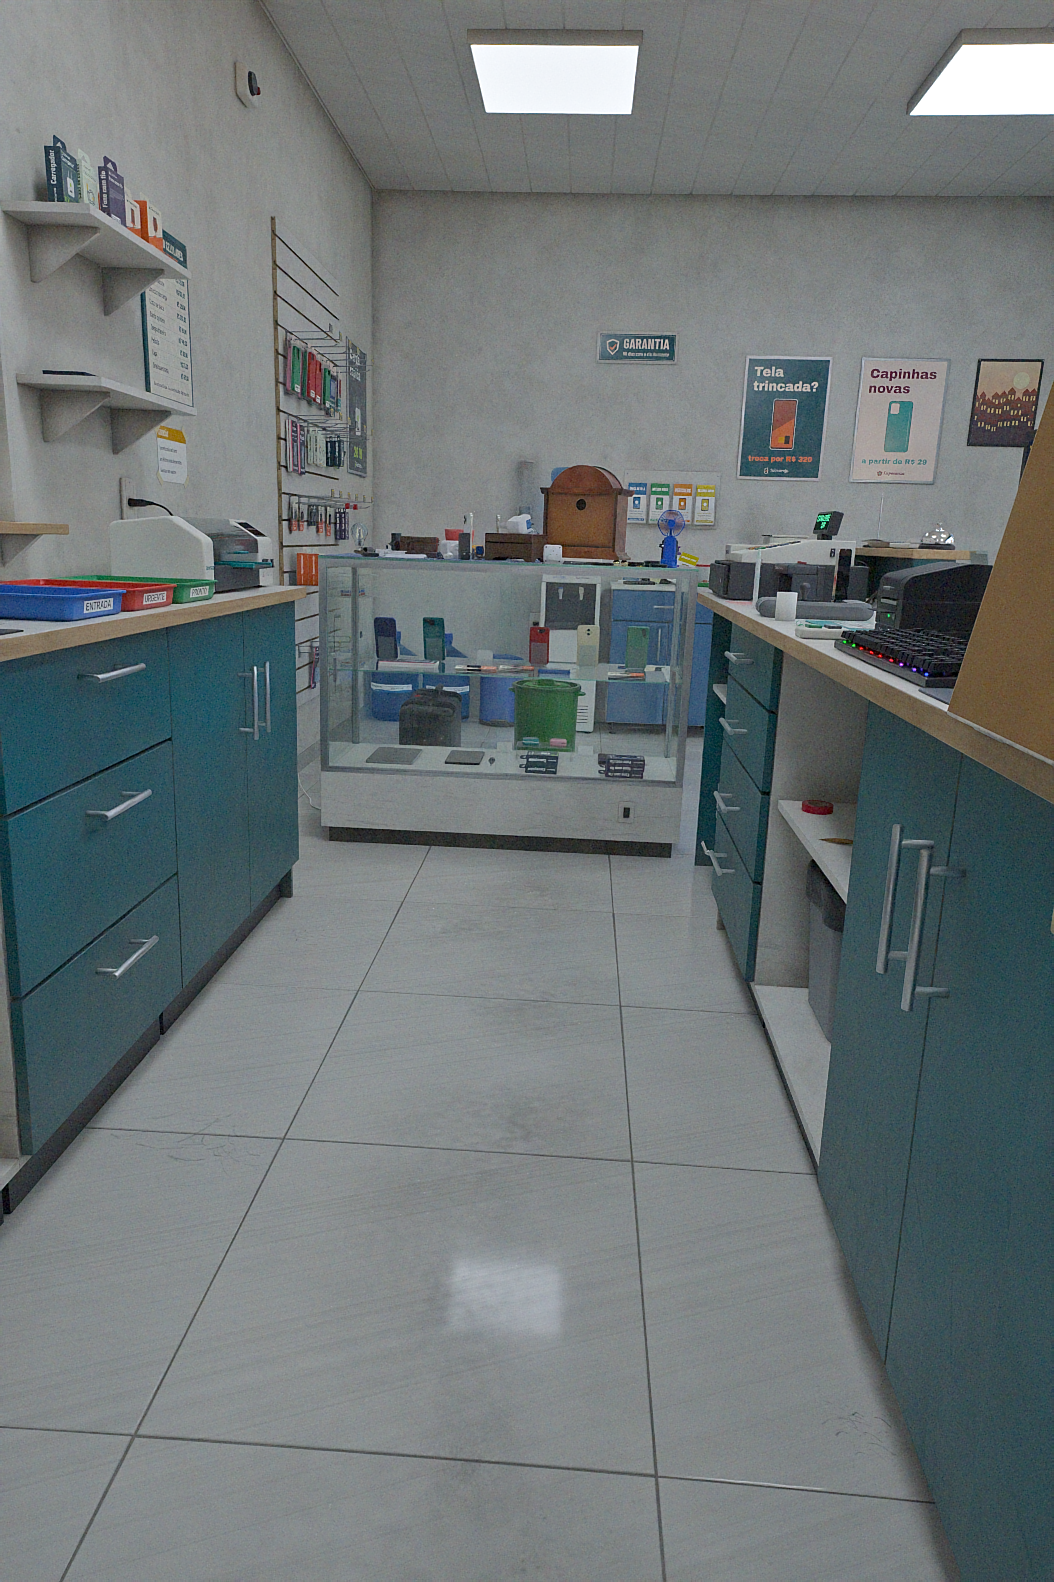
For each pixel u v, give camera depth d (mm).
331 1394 1284
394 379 5656
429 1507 1144
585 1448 1221
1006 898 925
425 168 5117
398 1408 1267
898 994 1209
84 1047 1696
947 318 5422
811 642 1678
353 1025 2225
